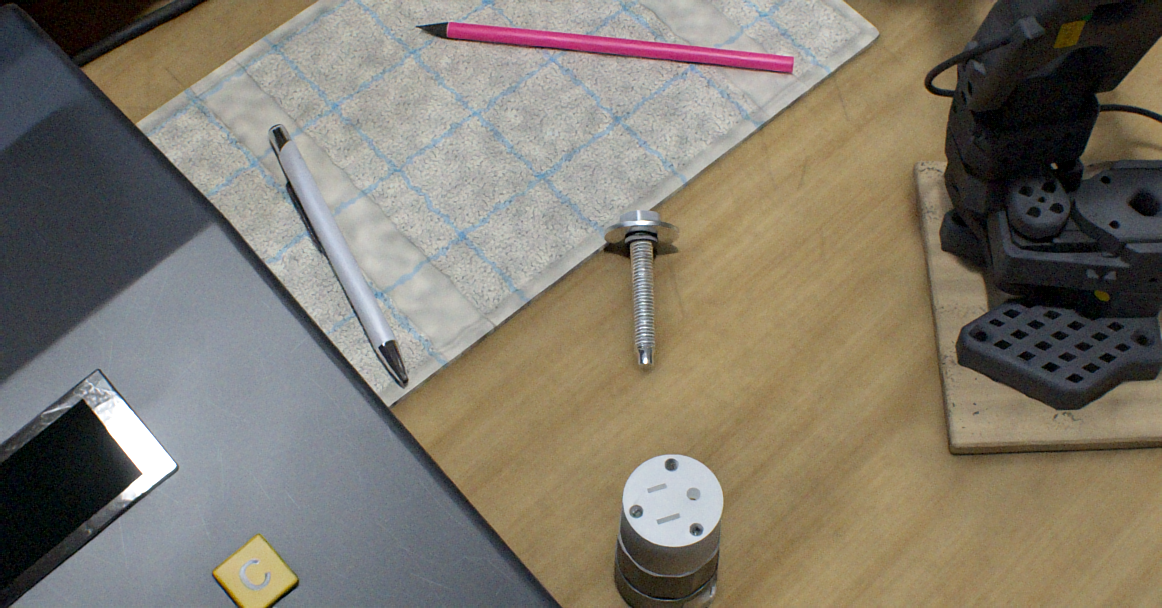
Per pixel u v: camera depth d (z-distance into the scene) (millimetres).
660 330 783
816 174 821
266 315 569
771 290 792
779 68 839
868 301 789
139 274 565
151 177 583
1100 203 716
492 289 789
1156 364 745
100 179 583
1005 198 725
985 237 761
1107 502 740
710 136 827
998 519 737
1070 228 721
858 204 813
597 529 738
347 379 567
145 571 538
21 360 550
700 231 807
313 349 568
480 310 784
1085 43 632
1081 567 726
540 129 830
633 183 815
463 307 785
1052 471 748
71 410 546
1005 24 631
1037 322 754
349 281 779
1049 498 741
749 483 747
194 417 555
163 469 546
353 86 843
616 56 849
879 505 741
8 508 533
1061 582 723
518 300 786
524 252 798
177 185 582
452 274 793
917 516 739
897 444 755
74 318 558
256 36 864
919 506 741
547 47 852
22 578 528
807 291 791
